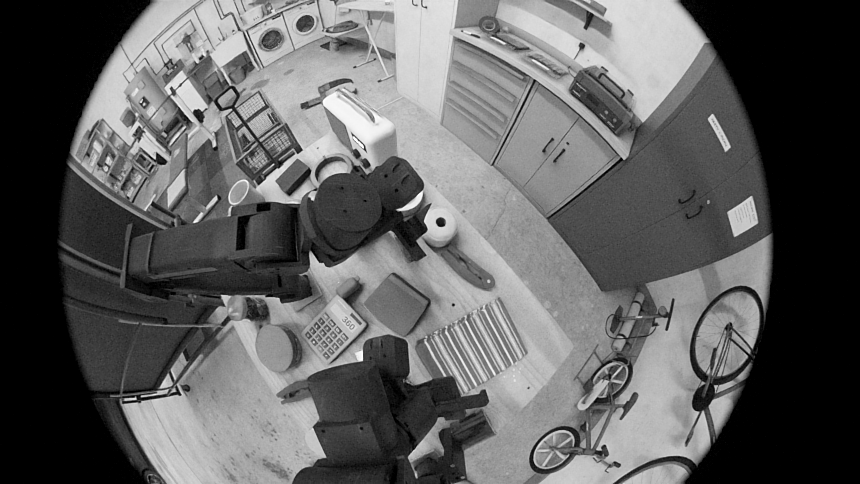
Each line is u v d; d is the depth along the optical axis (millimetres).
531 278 1375
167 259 130
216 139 1764
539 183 1332
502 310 471
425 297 479
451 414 200
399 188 220
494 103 1157
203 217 1444
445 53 1110
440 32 981
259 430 975
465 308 489
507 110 1121
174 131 1714
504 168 1530
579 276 1381
